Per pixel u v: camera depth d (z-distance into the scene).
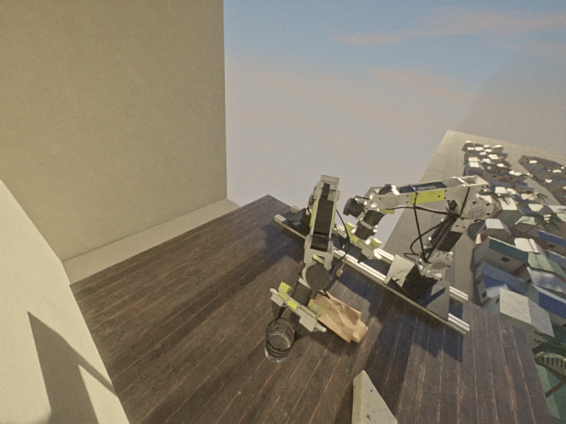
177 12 1.566
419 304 0.741
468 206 0.588
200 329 0.606
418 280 0.786
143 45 1.501
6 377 0.379
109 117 1.535
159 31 1.535
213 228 0.997
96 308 0.617
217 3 1.746
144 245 1.989
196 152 2.230
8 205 1.095
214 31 1.826
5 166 1.259
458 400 0.543
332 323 0.663
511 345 0.693
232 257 0.858
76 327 1.033
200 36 1.759
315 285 0.497
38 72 1.197
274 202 1.284
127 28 1.398
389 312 0.737
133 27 1.418
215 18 1.786
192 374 0.515
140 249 1.941
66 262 1.720
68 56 1.256
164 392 0.480
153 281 0.717
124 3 1.336
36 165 1.358
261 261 0.860
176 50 1.671
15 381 0.396
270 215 1.157
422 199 0.612
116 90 1.497
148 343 0.559
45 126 1.312
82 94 1.374
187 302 0.669
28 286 0.728
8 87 1.142
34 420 0.386
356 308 0.733
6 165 1.261
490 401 0.551
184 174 2.237
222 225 1.026
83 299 0.634
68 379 0.619
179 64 1.732
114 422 0.792
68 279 1.587
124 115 1.599
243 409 0.474
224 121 2.327
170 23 1.564
